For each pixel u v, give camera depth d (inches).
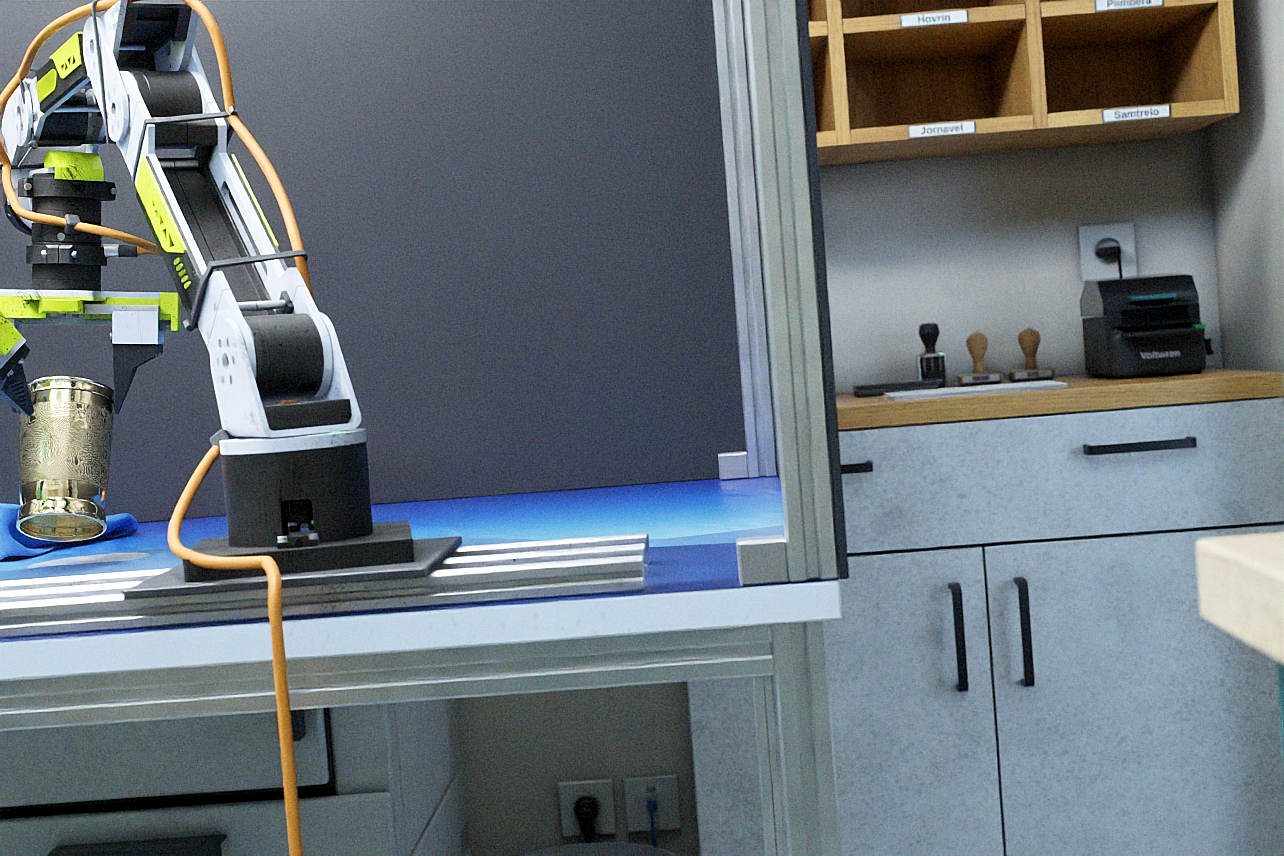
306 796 112.34
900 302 116.88
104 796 90.64
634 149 81.50
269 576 45.82
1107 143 116.01
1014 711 99.63
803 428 47.28
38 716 48.30
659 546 57.69
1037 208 116.34
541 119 81.55
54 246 64.24
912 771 99.96
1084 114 102.69
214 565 47.44
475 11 81.41
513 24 81.39
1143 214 116.15
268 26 81.69
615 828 119.01
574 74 81.42
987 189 116.38
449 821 107.86
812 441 47.03
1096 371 109.11
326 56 81.68
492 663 48.20
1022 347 112.56
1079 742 99.60
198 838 90.11
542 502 77.00
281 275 52.99
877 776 100.03
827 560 47.15
